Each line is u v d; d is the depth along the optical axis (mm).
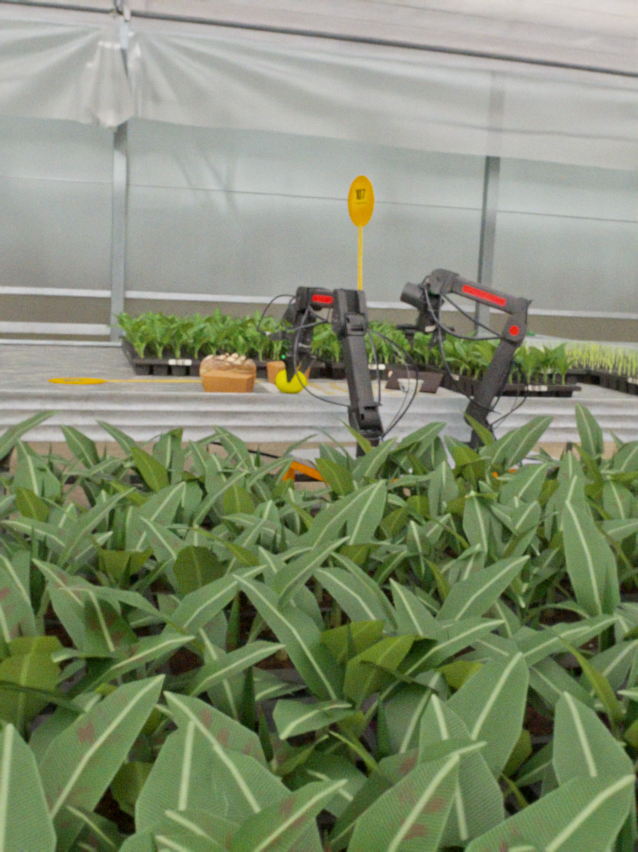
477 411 2586
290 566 571
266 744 442
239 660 487
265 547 829
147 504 771
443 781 351
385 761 396
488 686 452
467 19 5583
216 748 384
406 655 538
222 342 3154
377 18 5659
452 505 874
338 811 418
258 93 6484
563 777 399
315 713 454
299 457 2427
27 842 333
